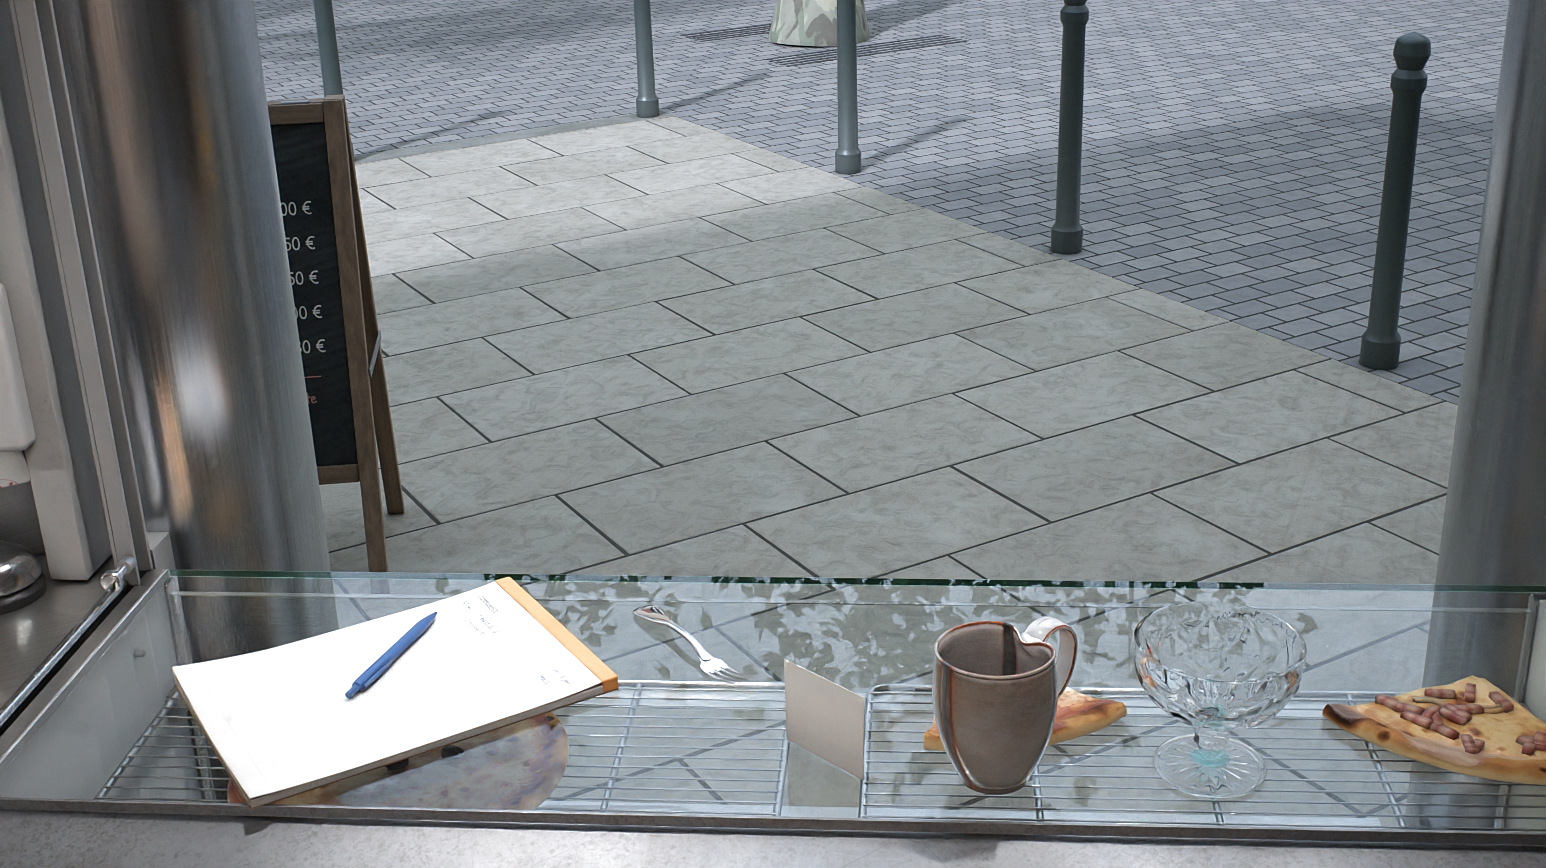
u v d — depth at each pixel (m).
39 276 1.507
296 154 3.721
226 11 1.577
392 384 5.160
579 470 4.543
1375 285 4.998
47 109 1.435
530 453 4.654
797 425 4.785
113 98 1.532
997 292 5.802
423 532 4.224
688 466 4.548
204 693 1.397
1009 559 4.012
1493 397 1.609
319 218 3.751
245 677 1.423
